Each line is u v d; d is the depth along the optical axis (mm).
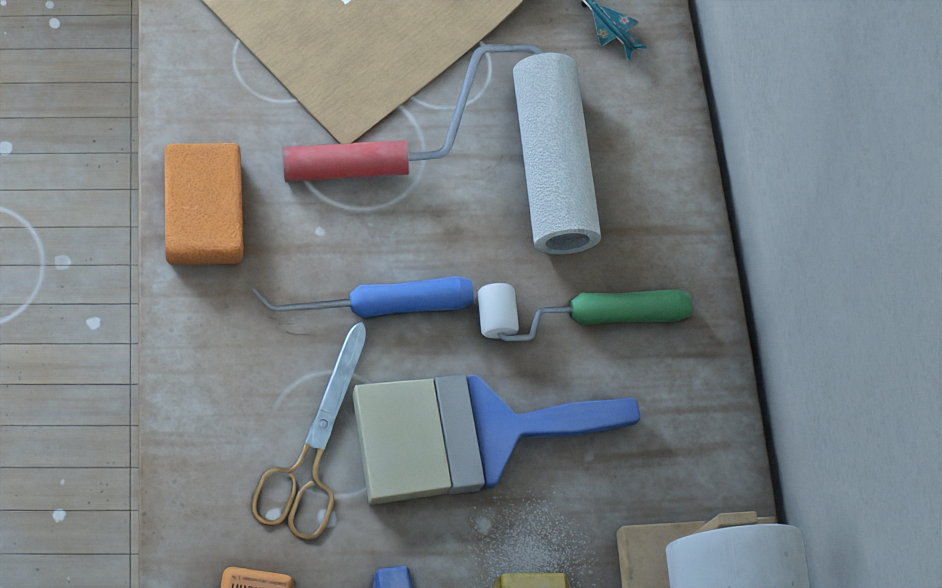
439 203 1471
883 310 1141
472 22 1564
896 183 1123
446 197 1474
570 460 1344
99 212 2329
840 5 1228
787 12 1342
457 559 1301
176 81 1537
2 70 2451
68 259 2291
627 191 1476
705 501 1322
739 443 1349
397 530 1314
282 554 1304
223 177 1447
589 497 1327
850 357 1199
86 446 2148
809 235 1290
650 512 1319
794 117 1326
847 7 1214
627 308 1388
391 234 1455
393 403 1346
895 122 1126
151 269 1438
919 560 1059
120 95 2429
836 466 1217
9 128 2400
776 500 1345
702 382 1379
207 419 1365
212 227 1421
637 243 1449
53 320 2243
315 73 1536
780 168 1358
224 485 1335
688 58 1550
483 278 1432
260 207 1469
